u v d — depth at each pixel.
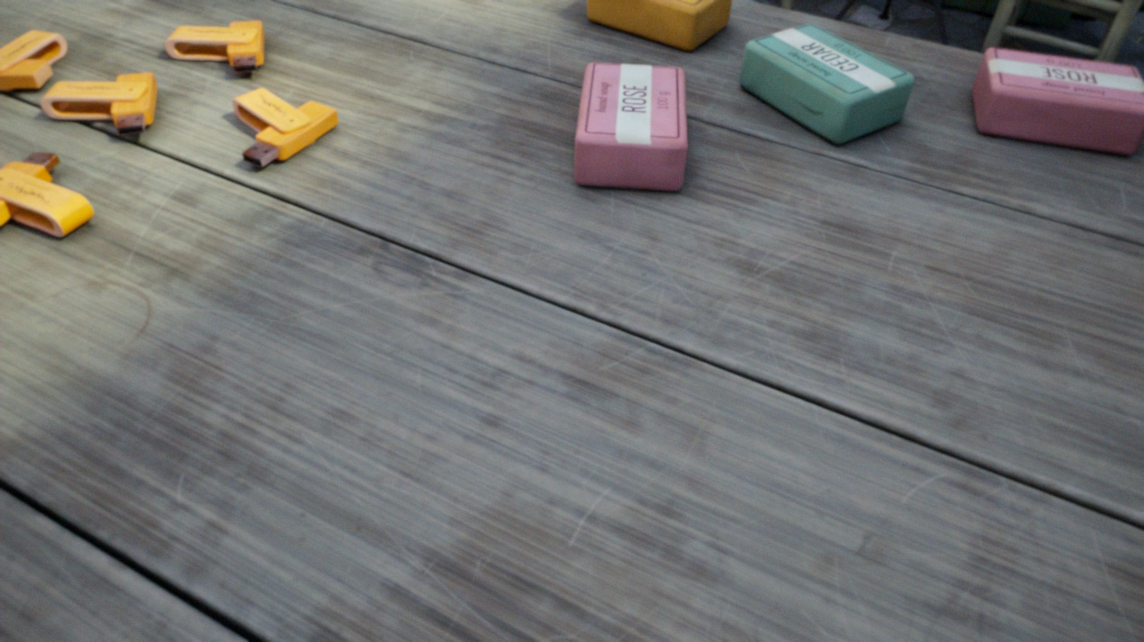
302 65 0.497
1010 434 0.305
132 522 0.270
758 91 0.476
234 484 0.281
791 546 0.269
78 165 0.416
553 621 0.249
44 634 0.242
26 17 0.535
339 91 0.476
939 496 0.285
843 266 0.373
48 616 0.246
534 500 0.280
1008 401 0.317
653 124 0.402
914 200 0.411
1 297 0.345
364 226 0.387
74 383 0.312
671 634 0.247
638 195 0.409
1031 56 0.465
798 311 0.351
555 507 0.278
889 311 0.352
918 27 2.424
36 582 0.254
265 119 0.427
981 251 0.383
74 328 0.333
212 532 0.268
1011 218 0.403
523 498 0.280
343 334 0.334
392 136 0.442
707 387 0.319
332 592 0.254
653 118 0.406
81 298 0.346
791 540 0.271
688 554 0.266
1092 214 0.407
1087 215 0.406
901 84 0.443
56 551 0.262
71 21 0.532
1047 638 0.249
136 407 0.305
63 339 0.329
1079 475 0.293
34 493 0.277
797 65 0.450
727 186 0.416
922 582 0.261
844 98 0.428
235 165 0.419
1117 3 1.973
